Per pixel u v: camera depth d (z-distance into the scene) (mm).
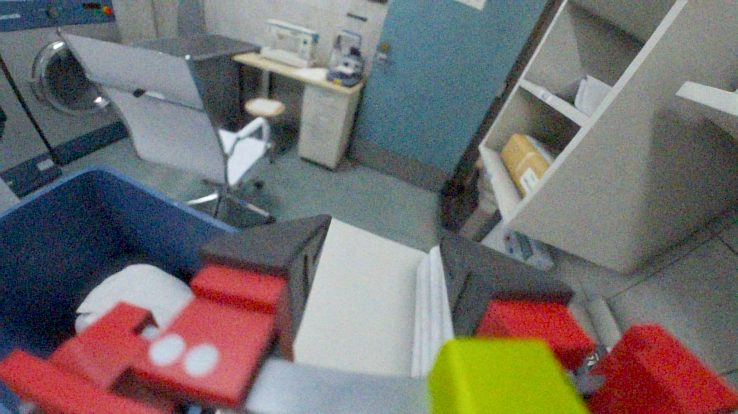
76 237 567
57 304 534
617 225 367
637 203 333
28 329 454
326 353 294
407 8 1445
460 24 1429
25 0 763
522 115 614
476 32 1434
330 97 1645
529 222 412
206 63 1434
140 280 603
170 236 689
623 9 340
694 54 204
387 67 1714
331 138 1846
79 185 547
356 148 2202
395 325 351
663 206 322
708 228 312
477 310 63
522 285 57
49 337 513
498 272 64
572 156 322
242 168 1122
